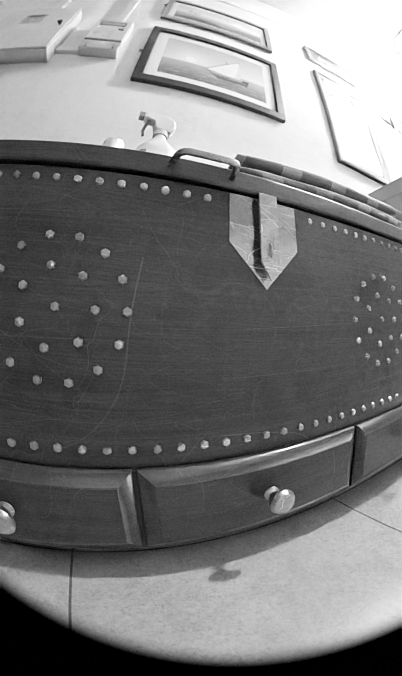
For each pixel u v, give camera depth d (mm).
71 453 199
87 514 175
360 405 359
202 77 897
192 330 277
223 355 286
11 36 487
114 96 736
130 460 222
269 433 287
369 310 395
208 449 257
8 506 137
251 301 312
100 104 710
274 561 216
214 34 1021
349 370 359
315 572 184
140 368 247
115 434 222
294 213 366
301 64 1273
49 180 236
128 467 219
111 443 219
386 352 404
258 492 253
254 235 329
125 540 181
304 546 240
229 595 157
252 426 283
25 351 201
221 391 277
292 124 1068
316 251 370
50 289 223
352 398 354
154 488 211
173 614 120
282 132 1026
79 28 707
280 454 280
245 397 287
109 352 237
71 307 229
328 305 361
